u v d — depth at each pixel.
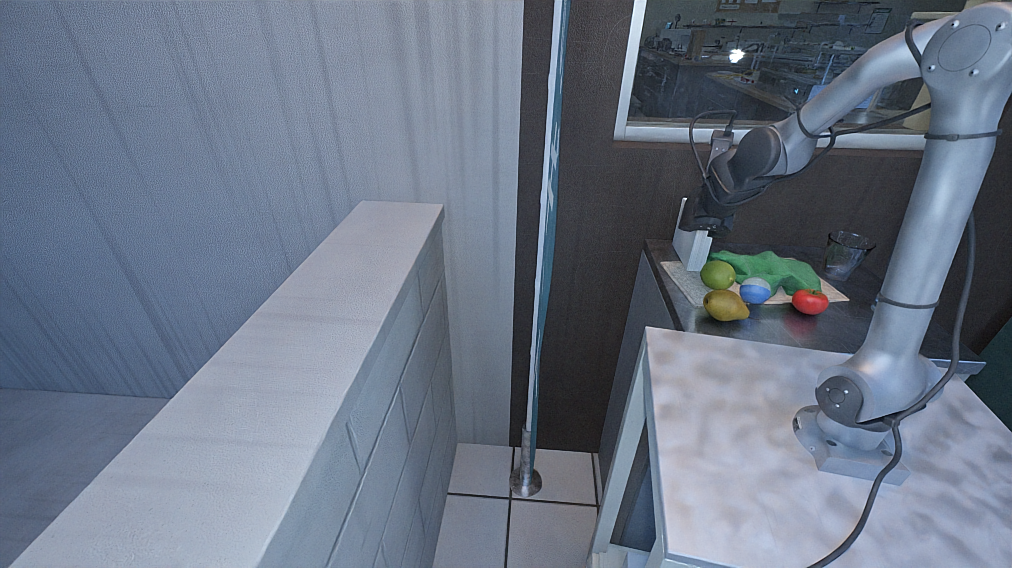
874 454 0.522
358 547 0.674
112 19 0.940
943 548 0.459
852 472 0.521
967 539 0.467
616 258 1.168
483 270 1.221
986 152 0.391
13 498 1.307
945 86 0.386
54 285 1.371
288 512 0.443
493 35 0.900
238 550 0.404
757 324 0.825
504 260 1.198
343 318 0.702
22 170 1.156
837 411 0.497
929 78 0.396
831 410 0.502
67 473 1.376
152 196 1.170
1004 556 0.454
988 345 1.182
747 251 1.075
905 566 0.443
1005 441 0.575
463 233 1.161
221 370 0.599
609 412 1.451
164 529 0.420
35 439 1.478
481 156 1.042
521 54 0.915
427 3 0.878
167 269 1.303
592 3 0.857
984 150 0.390
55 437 1.486
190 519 0.428
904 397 0.477
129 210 1.199
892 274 0.461
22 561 0.396
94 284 1.356
